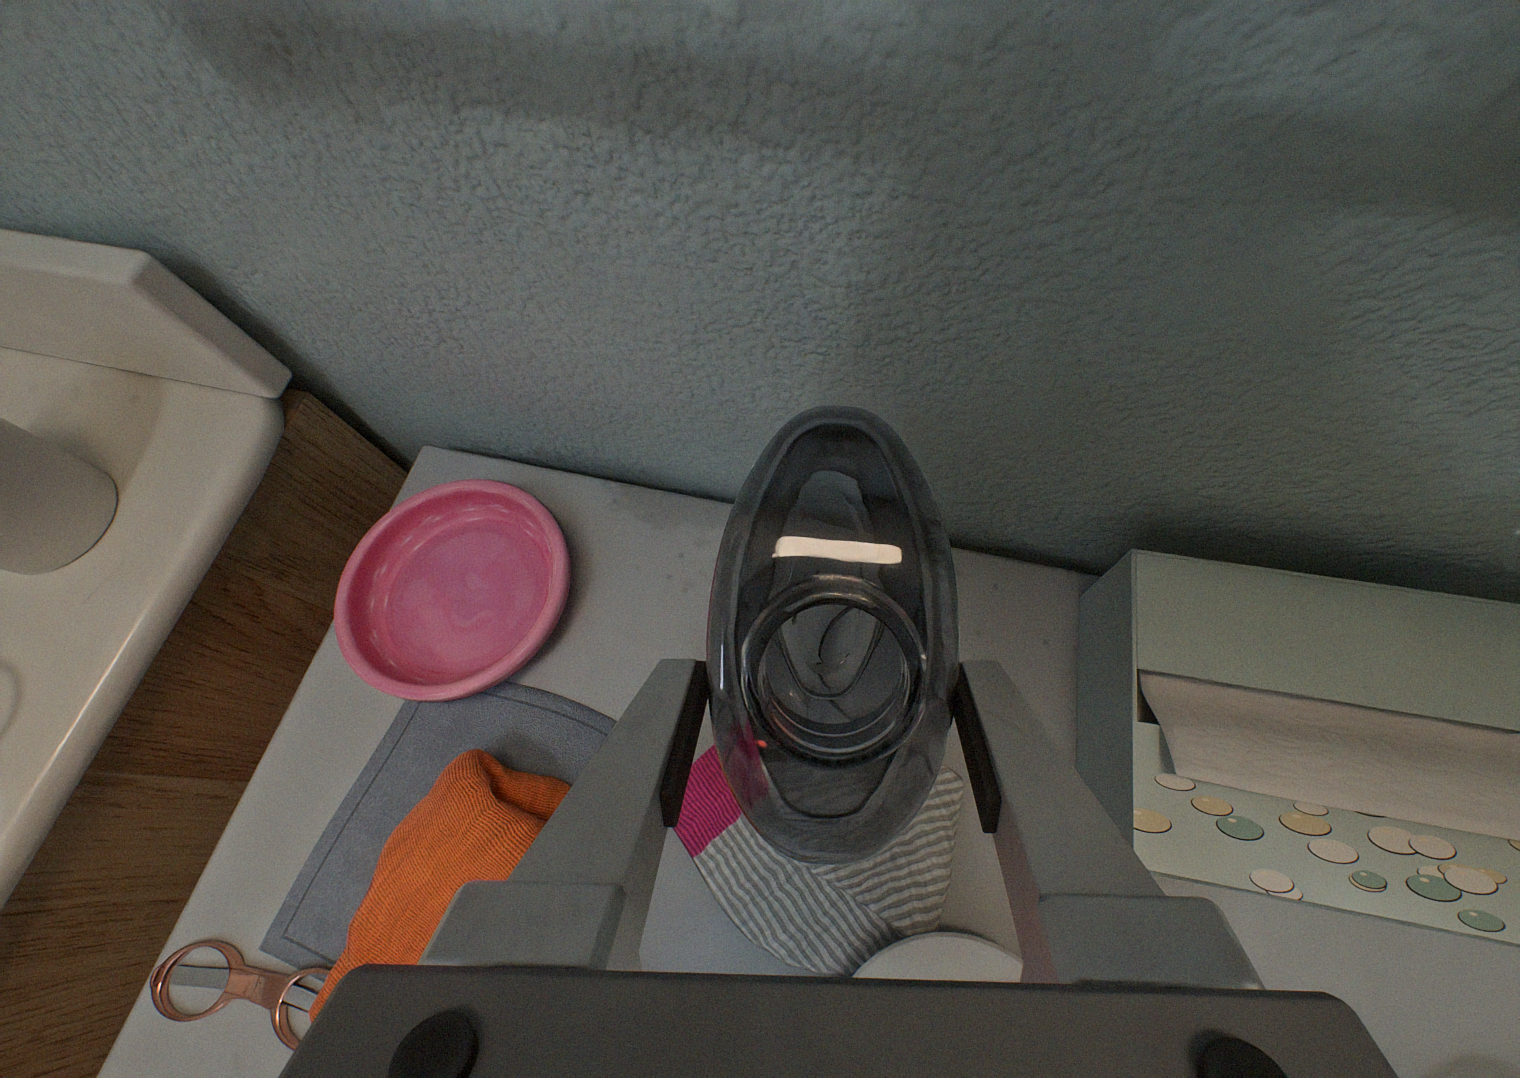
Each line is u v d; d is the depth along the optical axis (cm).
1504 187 15.4
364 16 18.3
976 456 30.9
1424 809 24.2
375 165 23.2
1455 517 26.6
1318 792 24.6
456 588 37.7
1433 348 19.8
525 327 30.1
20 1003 31.3
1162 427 25.9
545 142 20.6
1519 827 23.8
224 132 23.5
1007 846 9.2
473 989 5.7
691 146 19.5
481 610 37.0
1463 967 28.8
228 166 25.1
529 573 37.8
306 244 28.3
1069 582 36.6
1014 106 16.3
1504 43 13.1
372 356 36.1
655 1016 5.5
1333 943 29.5
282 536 40.0
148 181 27.0
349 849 33.3
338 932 31.9
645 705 11.3
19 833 29.2
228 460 35.8
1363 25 13.3
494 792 31.7
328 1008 5.6
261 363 35.7
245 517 37.5
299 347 37.2
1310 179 16.2
